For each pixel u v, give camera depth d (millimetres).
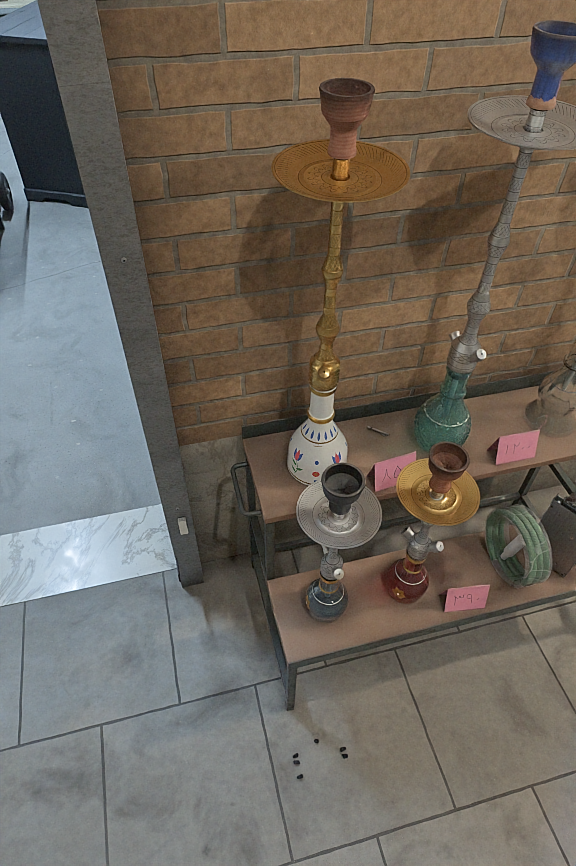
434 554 1499
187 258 1064
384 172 875
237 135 932
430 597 1420
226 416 1385
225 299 1148
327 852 1339
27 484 2013
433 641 1674
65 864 1315
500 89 986
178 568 1633
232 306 1165
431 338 1372
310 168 881
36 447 2124
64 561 1819
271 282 1147
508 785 1436
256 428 1387
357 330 1295
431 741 1499
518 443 1346
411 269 1212
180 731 1502
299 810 1393
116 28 791
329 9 839
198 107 888
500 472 1358
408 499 1132
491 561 1481
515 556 1480
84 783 1421
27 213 3246
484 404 1496
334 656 1325
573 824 1385
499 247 1012
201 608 1726
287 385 1363
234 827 1367
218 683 1584
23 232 3111
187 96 873
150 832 1358
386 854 1339
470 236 1189
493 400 1506
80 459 2091
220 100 888
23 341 2517
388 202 1086
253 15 821
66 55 741
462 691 1583
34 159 3165
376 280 1209
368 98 762
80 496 1984
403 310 1287
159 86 854
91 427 2194
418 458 1372
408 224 1131
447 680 1602
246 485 1529
